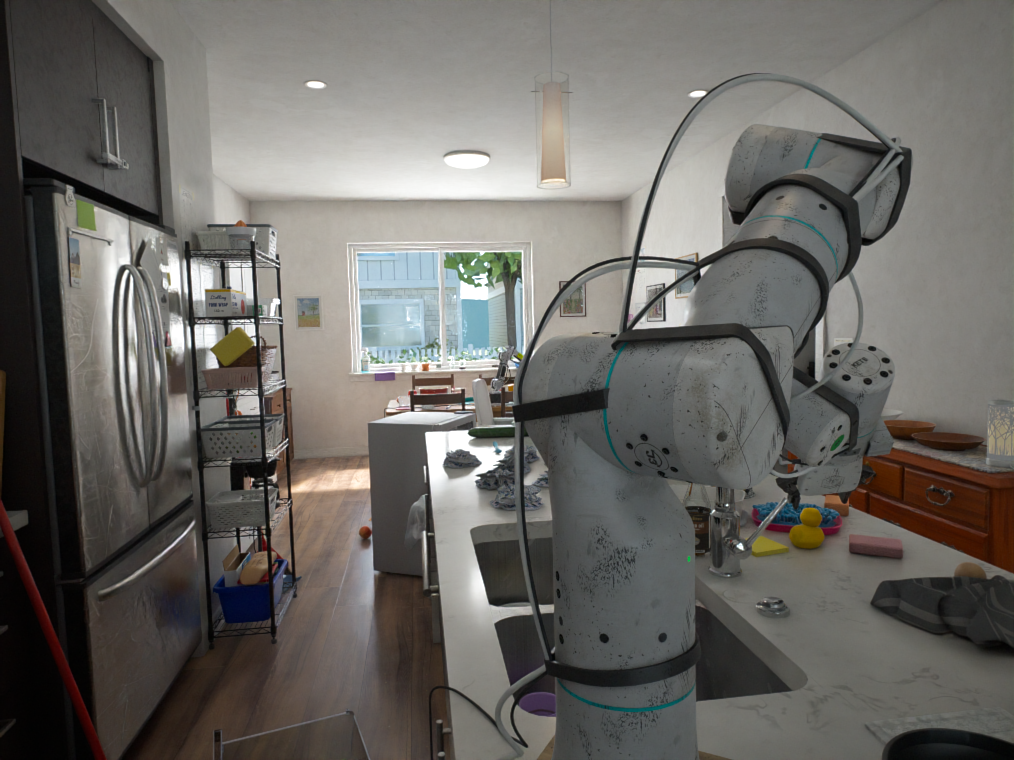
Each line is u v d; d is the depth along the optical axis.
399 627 3.079
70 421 1.810
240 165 5.494
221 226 3.080
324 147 5.020
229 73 3.545
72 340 1.818
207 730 2.317
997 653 0.885
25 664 1.778
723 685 1.081
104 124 2.143
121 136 2.341
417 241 7.249
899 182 0.688
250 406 4.957
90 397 1.901
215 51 3.264
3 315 1.736
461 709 0.787
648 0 2.860
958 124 2.872
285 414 3.382
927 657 0.879
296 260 7.087
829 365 0.989
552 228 7.444
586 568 0.546
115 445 2.043
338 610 3.283
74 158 2.007
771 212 0.620
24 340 1.747
